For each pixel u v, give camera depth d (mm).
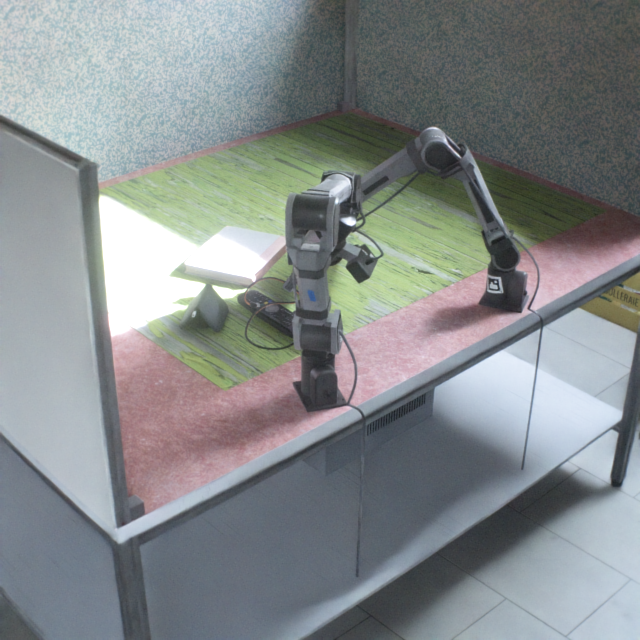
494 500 2757
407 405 2973
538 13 2869
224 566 2535
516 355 3810
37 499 2727
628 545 2938
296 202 1834
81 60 2797
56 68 2753
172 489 1846
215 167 3083
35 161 1523
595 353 3826
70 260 1537
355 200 2098
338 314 2005
